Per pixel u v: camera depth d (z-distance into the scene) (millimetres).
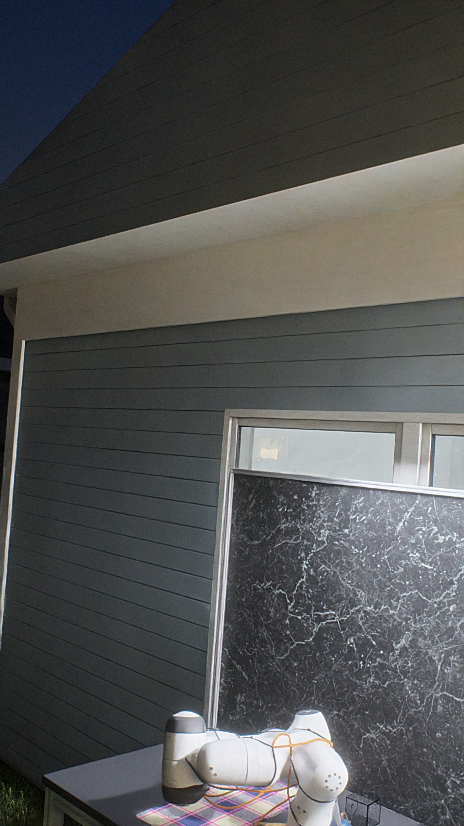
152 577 3698
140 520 3799
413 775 2493
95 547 4059
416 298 2722
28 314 4733
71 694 4116
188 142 3100
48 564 4382
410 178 2491
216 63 3012
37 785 4290
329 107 2569
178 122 3158
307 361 3095
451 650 2435
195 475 3530
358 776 2639
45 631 4351
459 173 2416
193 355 3606
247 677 3034
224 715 3105
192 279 3623
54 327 4497
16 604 4607
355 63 2502
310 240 3106
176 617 3549
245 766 1928
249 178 2824
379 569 2646
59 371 4457
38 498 4517
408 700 2528
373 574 2661
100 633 3968
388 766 2560
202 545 3459
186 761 1969
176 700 3505
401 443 2759
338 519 2783
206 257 3562
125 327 3983
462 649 2409
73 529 4224
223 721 3106
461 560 2435
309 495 2886
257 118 2818
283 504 2972
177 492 3613
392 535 2620
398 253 2793
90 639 4028
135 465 3863
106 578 3967
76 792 2508
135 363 3930
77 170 3702
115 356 4063
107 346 4124
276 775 1956
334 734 2723
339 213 2909
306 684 2827
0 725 4636
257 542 3052
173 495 3632
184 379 3640
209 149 3001
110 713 3855
